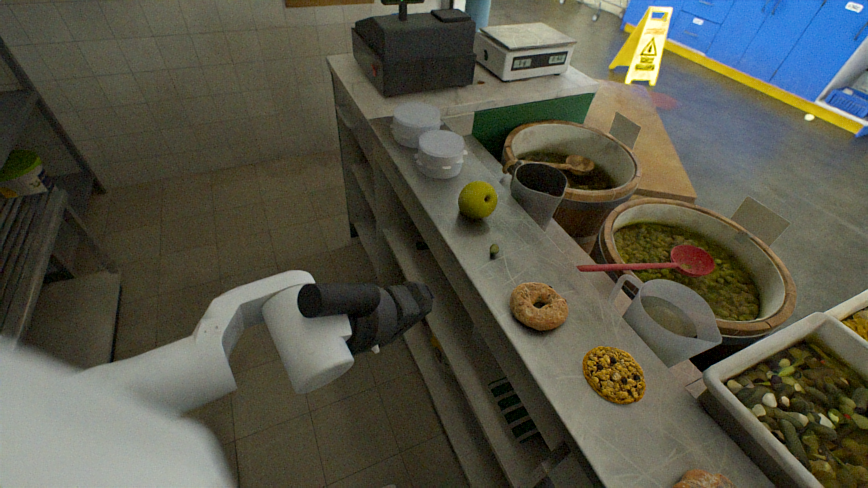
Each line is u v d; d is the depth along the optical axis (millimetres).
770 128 3156
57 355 1338
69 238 1687
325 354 377
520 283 676
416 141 950
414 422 1366
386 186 1233
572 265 714
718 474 462
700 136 2987
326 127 2421
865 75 3253
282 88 2155
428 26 1052
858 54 3055
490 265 702
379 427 1347
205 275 1764
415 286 555
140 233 1922
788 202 2442
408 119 949
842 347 603
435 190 848
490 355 1041
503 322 617
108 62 1769
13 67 1615
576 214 1074
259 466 1242
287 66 2088
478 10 2271
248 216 2055
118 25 1696
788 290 825
